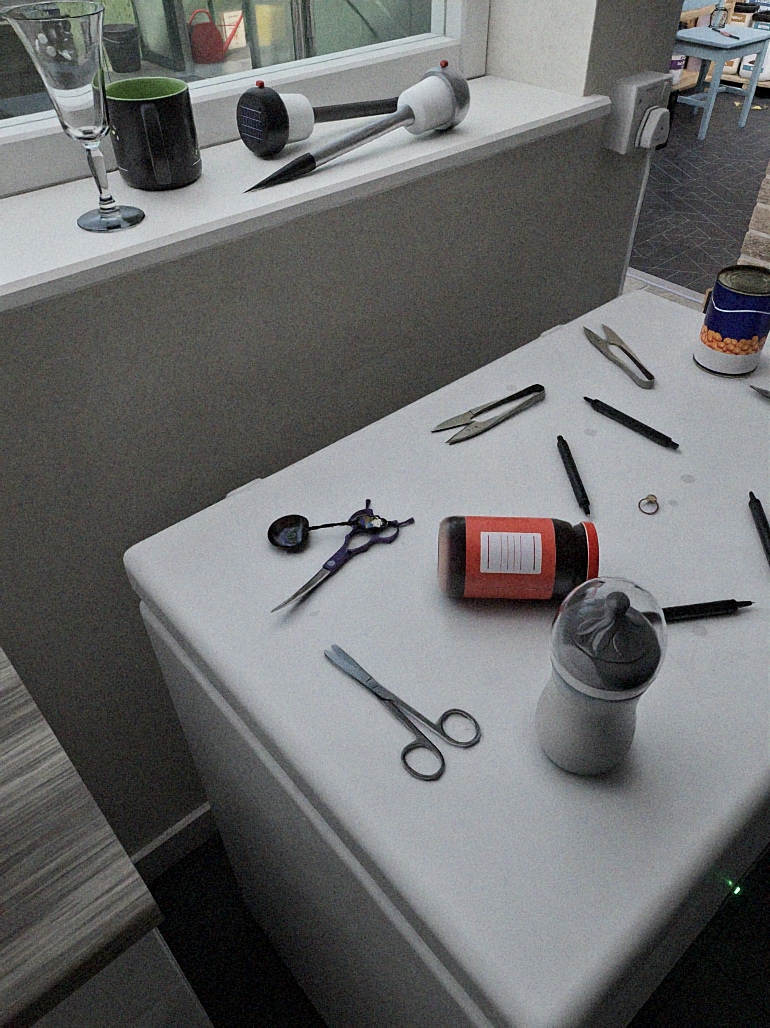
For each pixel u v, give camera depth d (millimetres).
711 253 3271
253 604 675
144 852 1310
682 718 582
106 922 483
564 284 1292
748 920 1307
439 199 1003
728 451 825
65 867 508
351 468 815
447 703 596
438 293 1095
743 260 2385
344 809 538
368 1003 790
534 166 1092
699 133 4362
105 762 1138
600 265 1335
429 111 928
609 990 461
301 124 912
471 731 577
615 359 954
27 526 845
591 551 627
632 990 722
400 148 937
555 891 491
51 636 947
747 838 711
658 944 623
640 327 1028
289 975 1256
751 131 4473
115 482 892
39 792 548
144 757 1194
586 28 1038
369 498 778
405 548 724
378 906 567
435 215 1013
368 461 824
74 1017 538
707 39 4136
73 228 768
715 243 3345
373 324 1040
